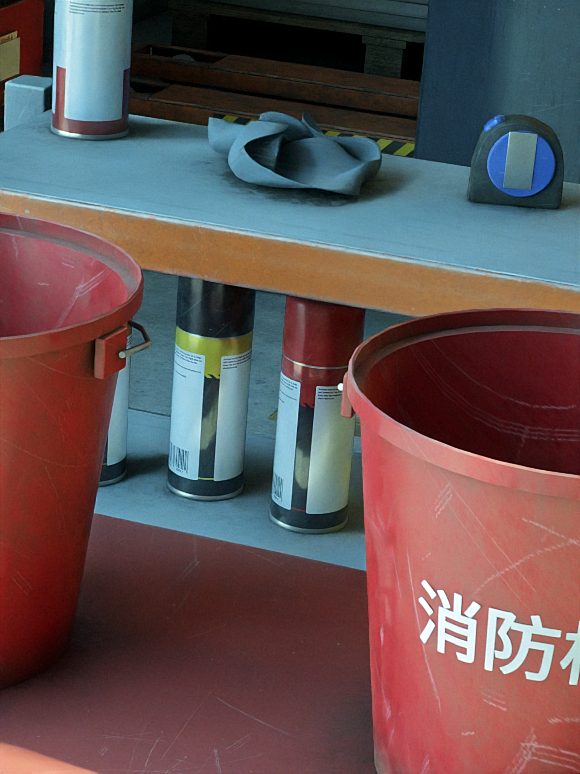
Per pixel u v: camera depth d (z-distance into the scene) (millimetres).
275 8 5253
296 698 1315
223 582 1462
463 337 1267
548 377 1288
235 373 1638
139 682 1319
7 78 4279
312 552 1598
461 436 1285
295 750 1255
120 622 1394
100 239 1355
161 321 3367
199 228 1462
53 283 1382
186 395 1645
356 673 1351
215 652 1364
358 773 1236
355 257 1430
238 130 1580
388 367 1222
